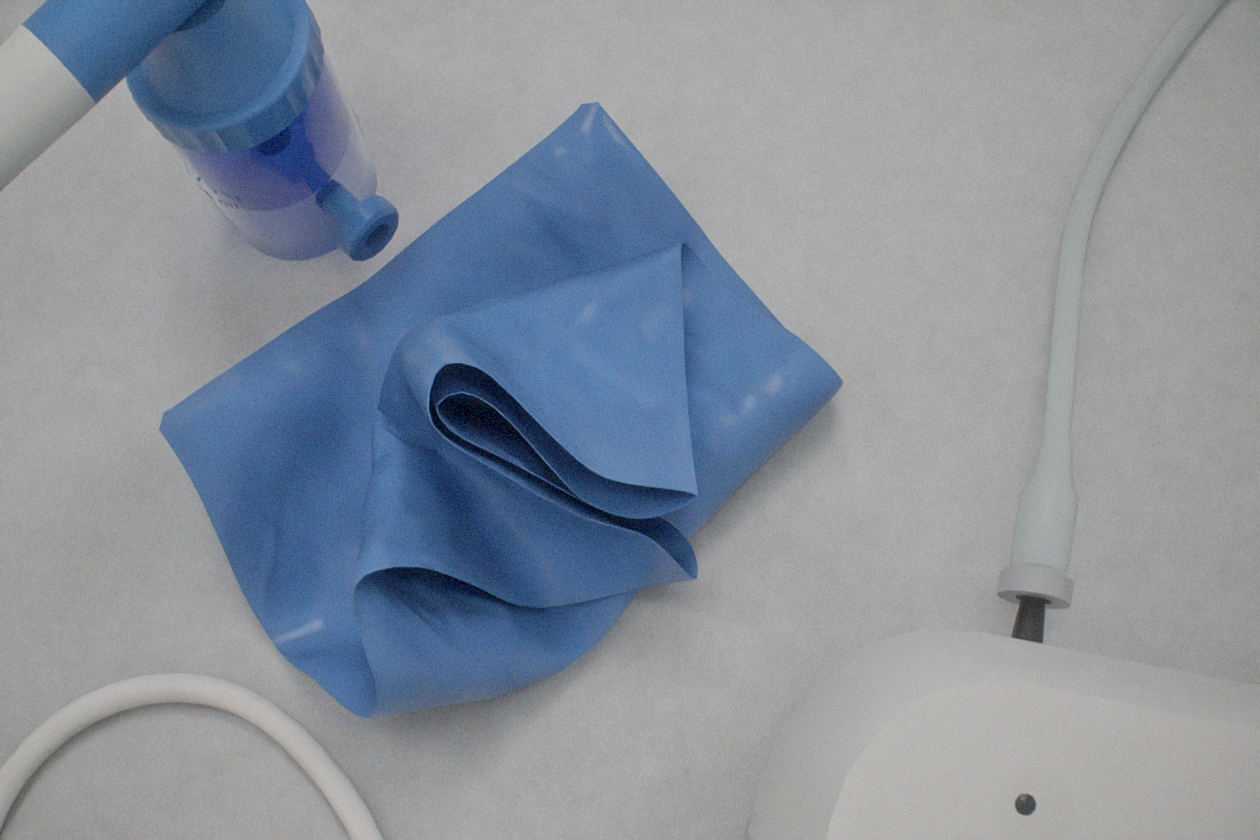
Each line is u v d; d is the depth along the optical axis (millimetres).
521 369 324
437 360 294
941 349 361
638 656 344
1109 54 381
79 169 391
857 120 380
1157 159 372
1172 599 339
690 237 368
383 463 338
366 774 340
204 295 377
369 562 302
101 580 357
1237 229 365
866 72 384
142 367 373
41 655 352
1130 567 342
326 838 336
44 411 371
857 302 366
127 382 372
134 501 362
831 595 345
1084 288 363
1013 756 251
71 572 358
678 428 324
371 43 396
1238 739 248
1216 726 249
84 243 384
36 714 348
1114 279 363
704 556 350
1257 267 362
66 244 385
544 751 339
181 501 362
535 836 333
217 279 379
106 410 370
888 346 362
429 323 326
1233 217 366
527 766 338
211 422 329
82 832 339
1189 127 374
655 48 390
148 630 353
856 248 370
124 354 374
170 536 359
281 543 343
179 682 342
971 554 346
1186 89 377
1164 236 366
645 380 336
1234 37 381
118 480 364
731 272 368
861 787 251
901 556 347
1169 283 362
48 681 350
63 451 368
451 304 367
